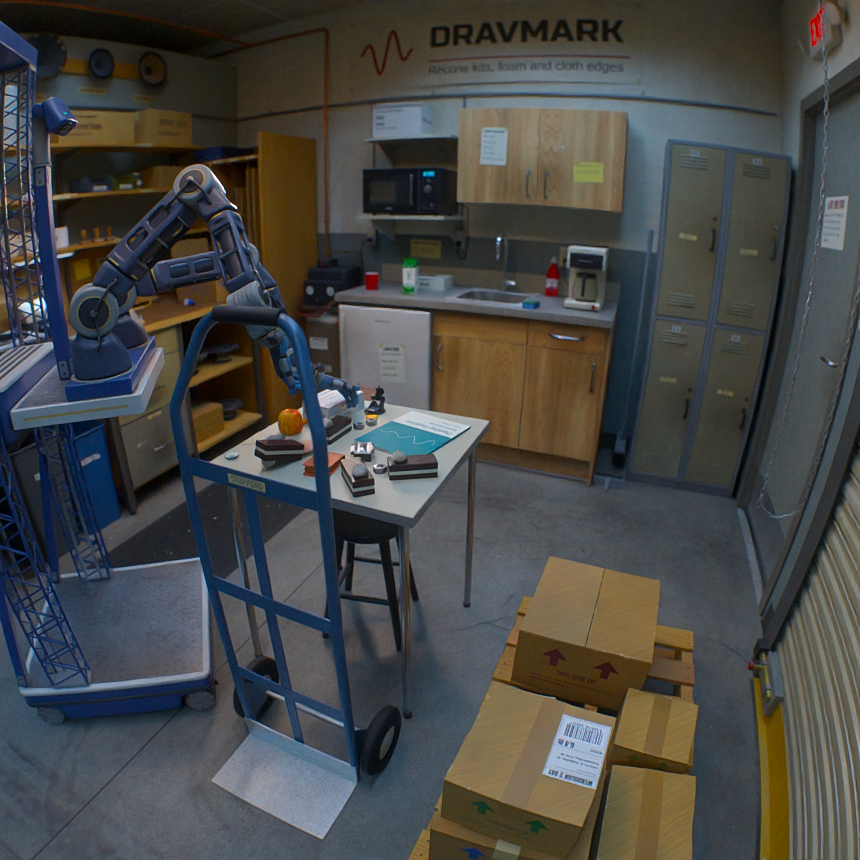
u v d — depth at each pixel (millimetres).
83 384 1045
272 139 2789
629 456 2782
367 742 1195
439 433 1537
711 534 2335
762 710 1361
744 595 1915
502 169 2583
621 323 2928
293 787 1211
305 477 1297
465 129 2569
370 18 2753
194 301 2818
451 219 2826
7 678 1386
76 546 1602
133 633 1468
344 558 2190
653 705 1207
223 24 2826
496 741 912
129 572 1741
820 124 1684
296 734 1268
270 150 2798
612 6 2249
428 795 1216
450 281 3091
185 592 1673
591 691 1347
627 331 2930
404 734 1403
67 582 1649
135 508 2411
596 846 874
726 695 1463
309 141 3112
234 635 1740
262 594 1068
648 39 2261
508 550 2260
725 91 2217
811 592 1294
